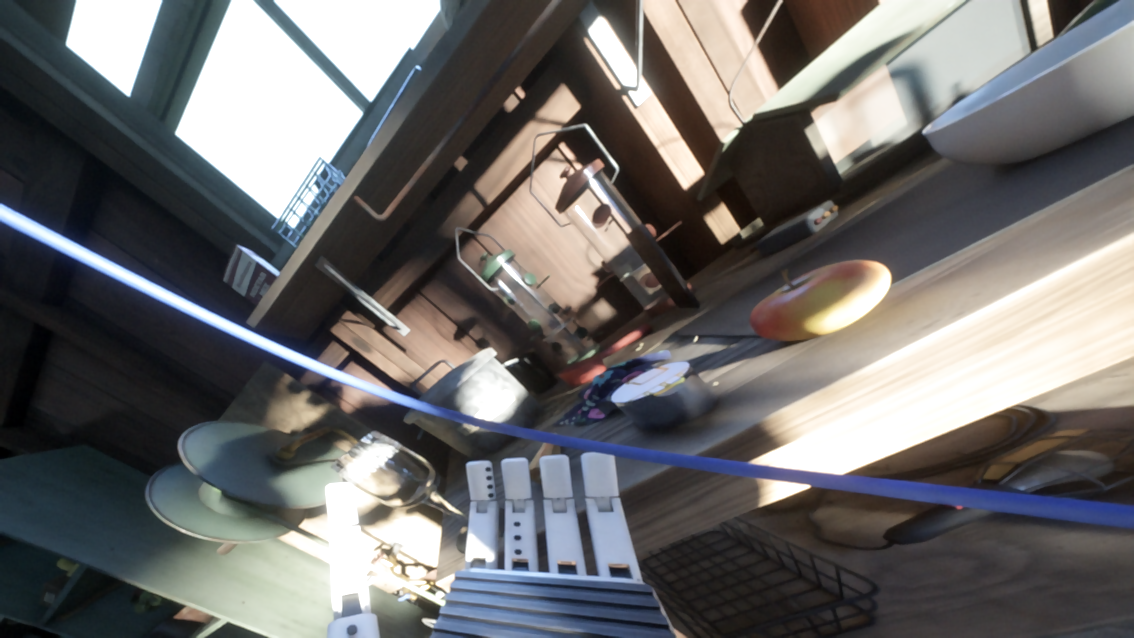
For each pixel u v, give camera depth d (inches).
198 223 23.26
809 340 8.59
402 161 17.02
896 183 12.86
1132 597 12.94
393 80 17.48
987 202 8.16
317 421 31.21
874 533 20.09
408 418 20.51
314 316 24.80
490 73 16.09
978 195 8.63
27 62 19.20
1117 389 18.02
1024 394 7.57
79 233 26.28
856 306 7.34
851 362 7.03
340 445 32.65
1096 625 13.01
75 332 28.56
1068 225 6.18
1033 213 6.89
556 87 19.60
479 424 4.16
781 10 18.52
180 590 29.63
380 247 22.98
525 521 5.63
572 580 4.20
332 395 33.81
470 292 27.57
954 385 7.55
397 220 21.54
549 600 4.00
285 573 38.61
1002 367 7.27
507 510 5.93
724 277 17.99
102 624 36.82
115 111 20.63
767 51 19.38
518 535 5.49
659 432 9.85
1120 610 12.89
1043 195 7.11
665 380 8.91
